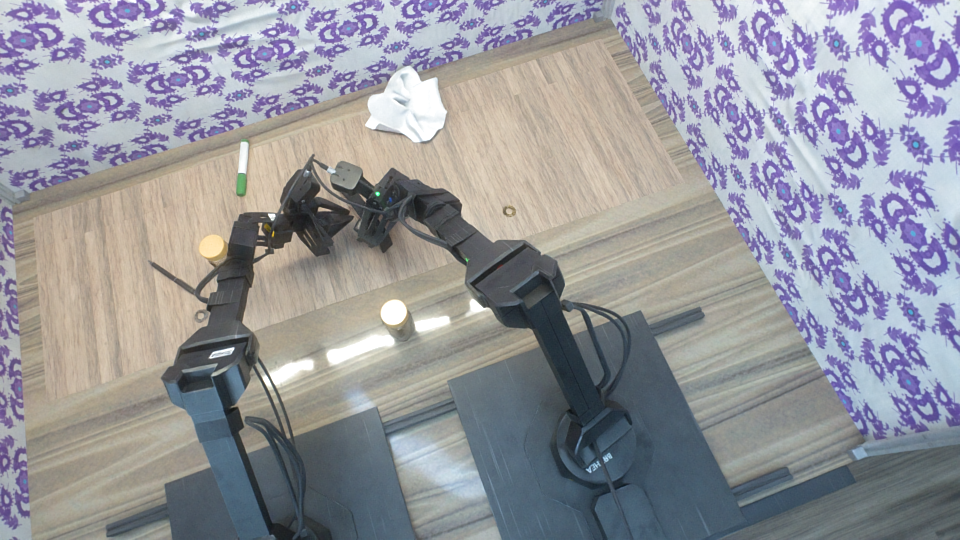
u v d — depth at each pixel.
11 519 0.977
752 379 1.058
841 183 0.868
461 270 1.162
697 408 1.043
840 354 0.998
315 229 1.049
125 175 1.278
